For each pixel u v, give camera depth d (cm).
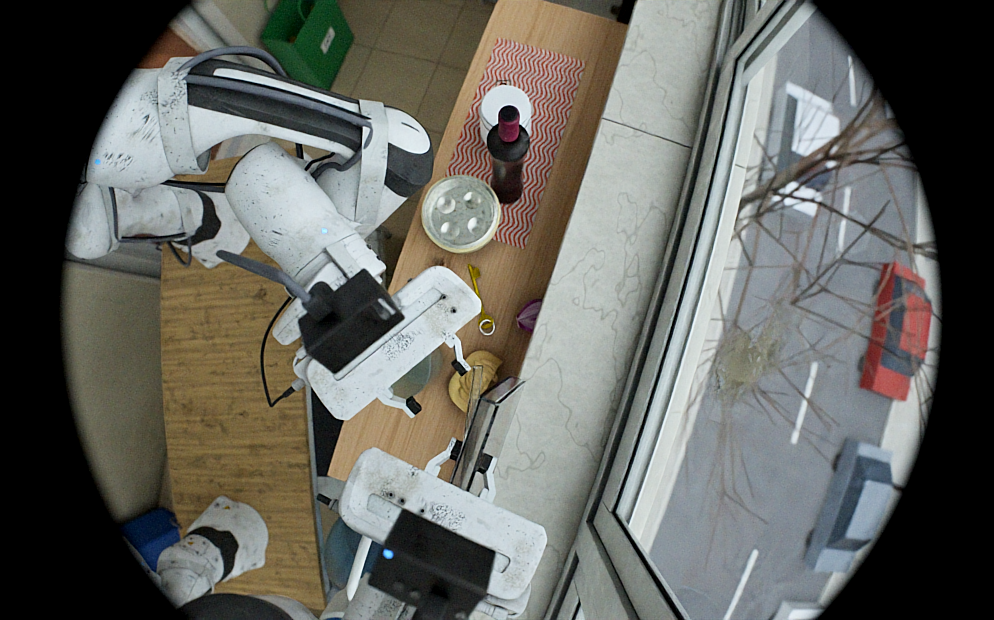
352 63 167.3
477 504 36.0
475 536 34.3
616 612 38.7
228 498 80.1
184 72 24.9
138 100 24.6
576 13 83.0
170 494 154.9
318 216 36.2
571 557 58.9
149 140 26.3
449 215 73.1
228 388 81.8
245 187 33.7
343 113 32.2
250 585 78.6
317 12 137.1
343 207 41.0
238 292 83.2
